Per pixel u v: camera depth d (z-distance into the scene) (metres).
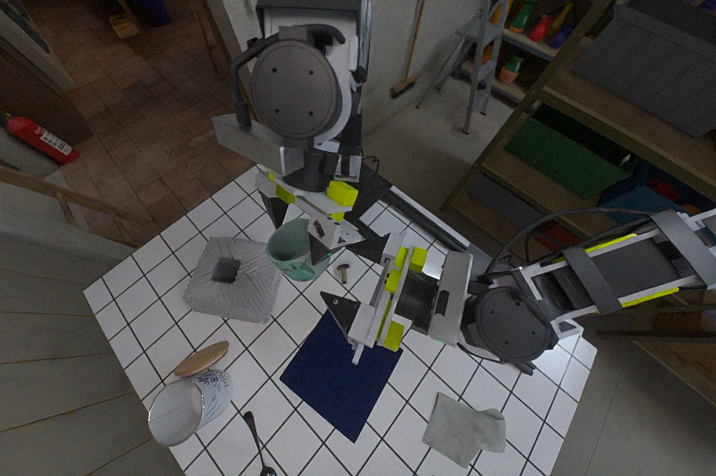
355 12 0.149
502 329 0.178
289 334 0.578
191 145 1.904
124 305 0.590
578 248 0.256
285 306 0.607
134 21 2.469
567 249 0.259
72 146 1.863
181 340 0.561
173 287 0.616
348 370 0.543
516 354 0.170
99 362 0.599
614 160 1.099
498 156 1.201
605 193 1.089
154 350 0.548
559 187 1.128
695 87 0.629
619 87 0.755
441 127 2.104
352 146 0.533
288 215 0.726
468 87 2.400
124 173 1.759
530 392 0.539
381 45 1.366
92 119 2.021
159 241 0.672
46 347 0.510
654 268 0.229
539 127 1.023
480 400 0.530
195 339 0.563
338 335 0.576
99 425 0.494
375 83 1.583
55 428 0.423
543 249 1.451
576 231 1.056
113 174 1.751
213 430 0.486
